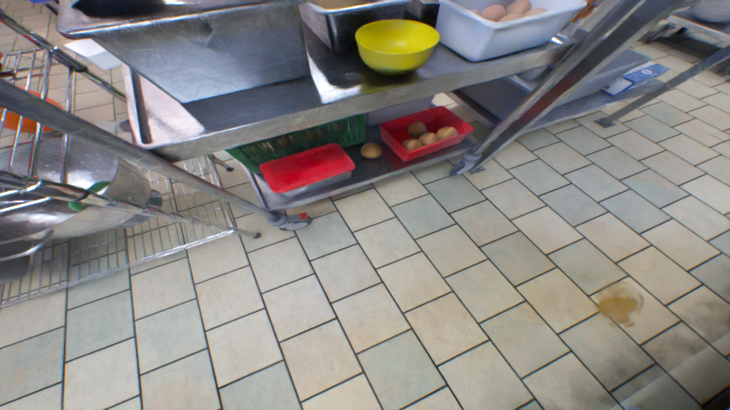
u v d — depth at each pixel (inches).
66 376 21.70
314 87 11.76
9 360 22.35
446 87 12.75
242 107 10.99
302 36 10.07
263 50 9.97
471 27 11.57
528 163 34.56
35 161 9.95
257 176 23.34
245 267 26.84
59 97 42.82
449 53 13.36
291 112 10.35
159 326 23.79
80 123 6.83
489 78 13.48
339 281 26.00
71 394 21.03
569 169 33.97
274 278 26.19
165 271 26.62
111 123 39.20
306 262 27.11
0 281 19.49
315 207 30.84
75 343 23.04
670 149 35.90
